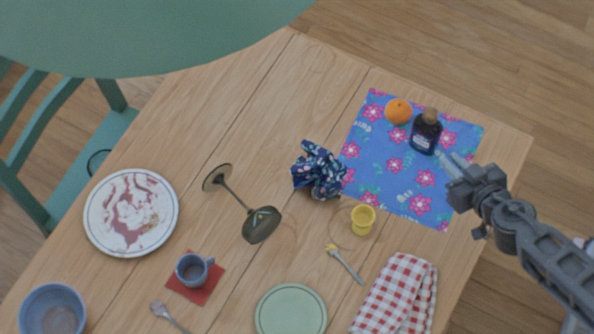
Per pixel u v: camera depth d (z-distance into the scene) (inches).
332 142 65.84
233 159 65.39
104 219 62.85
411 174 64.21
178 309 59.56
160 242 61.33
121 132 80.31
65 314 59.18
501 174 55.99
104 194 63.62
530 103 101.12
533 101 101.26
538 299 88.94
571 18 107.36
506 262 91.19
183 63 21.67
